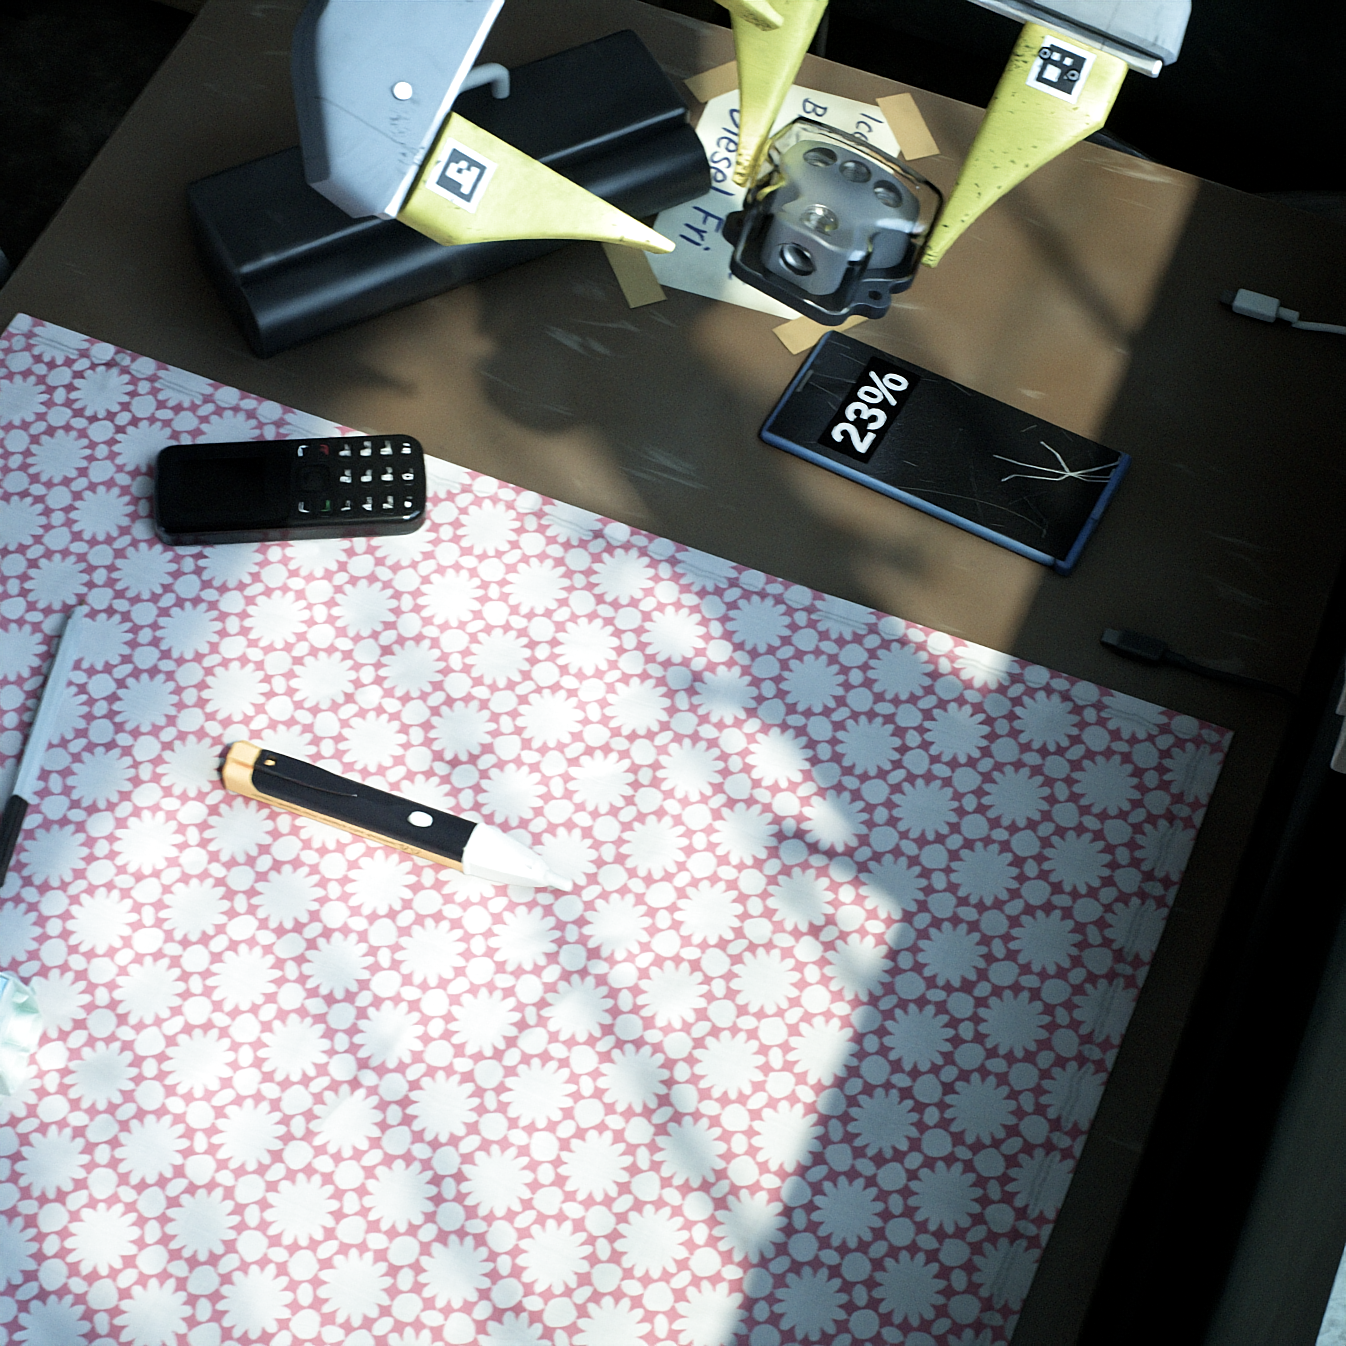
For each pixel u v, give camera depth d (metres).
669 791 1.231
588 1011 1.174
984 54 2.529
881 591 1.293
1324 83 2.407
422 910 1.196
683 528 1.308
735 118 1.447
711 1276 1.113
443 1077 1.155
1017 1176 1.141
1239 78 2.439
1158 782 1.243
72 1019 1.162
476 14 0.912
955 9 2.499
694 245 1.400
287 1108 1.145
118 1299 1.099
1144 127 2.494
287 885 1.200
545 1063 1.160
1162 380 1.366
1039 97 0.968
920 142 1.442
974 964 1.192
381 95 0.902
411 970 1.181
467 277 1.362
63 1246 1.110
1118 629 1.287
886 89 1.462
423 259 1.344
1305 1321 0.802
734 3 0.963
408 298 1.352
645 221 1.407
